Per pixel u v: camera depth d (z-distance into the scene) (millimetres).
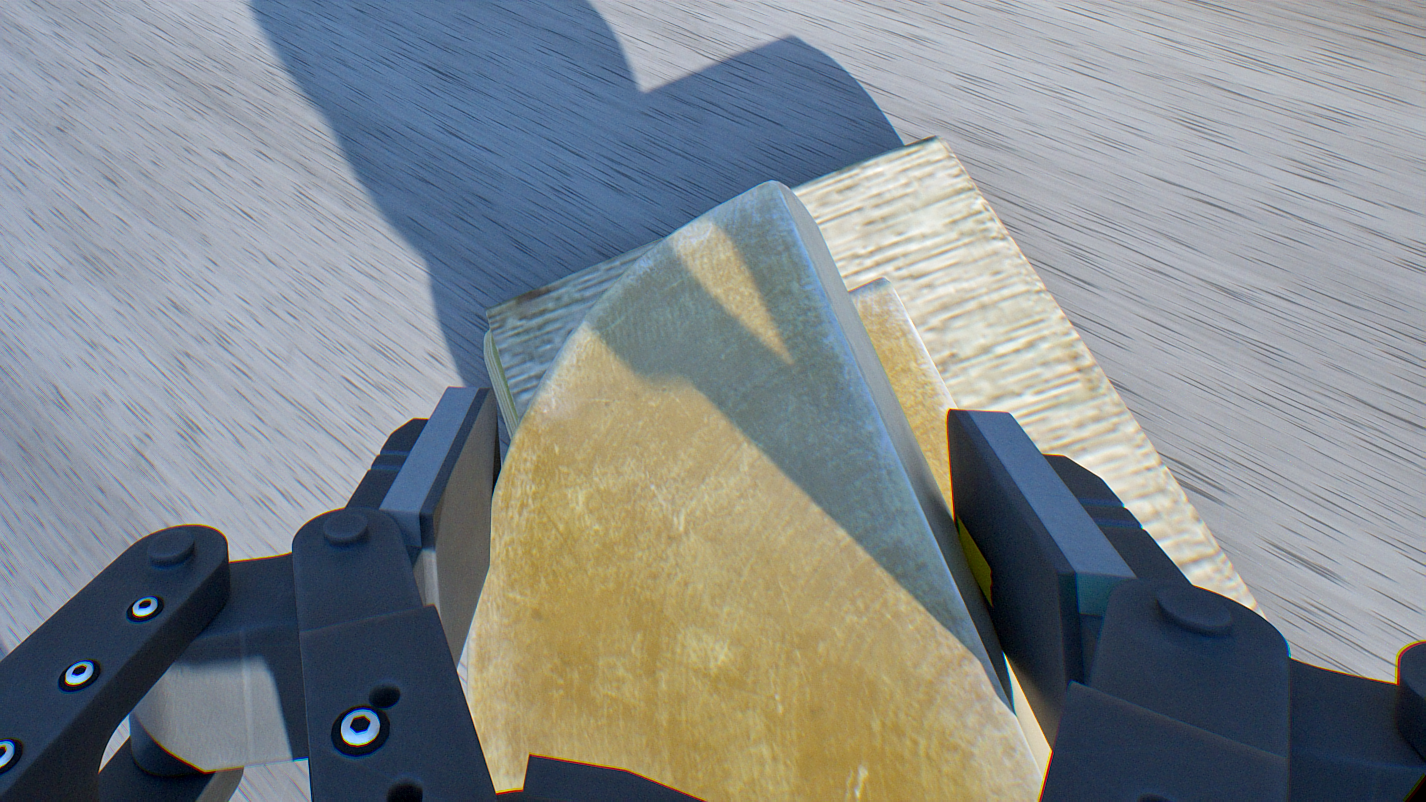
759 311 124
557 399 134
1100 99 241
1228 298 214
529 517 129
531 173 284
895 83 260
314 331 284
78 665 82
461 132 298
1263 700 69
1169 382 211
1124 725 62
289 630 94
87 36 372
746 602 110
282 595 98
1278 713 68
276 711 93
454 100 304
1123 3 250
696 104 277
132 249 319
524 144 289
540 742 116
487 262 276
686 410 123
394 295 281
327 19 336
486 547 128
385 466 124
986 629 103
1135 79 241
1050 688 91
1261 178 222
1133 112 237
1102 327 219
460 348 267
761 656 107
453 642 109
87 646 85
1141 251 223
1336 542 190
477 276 275
